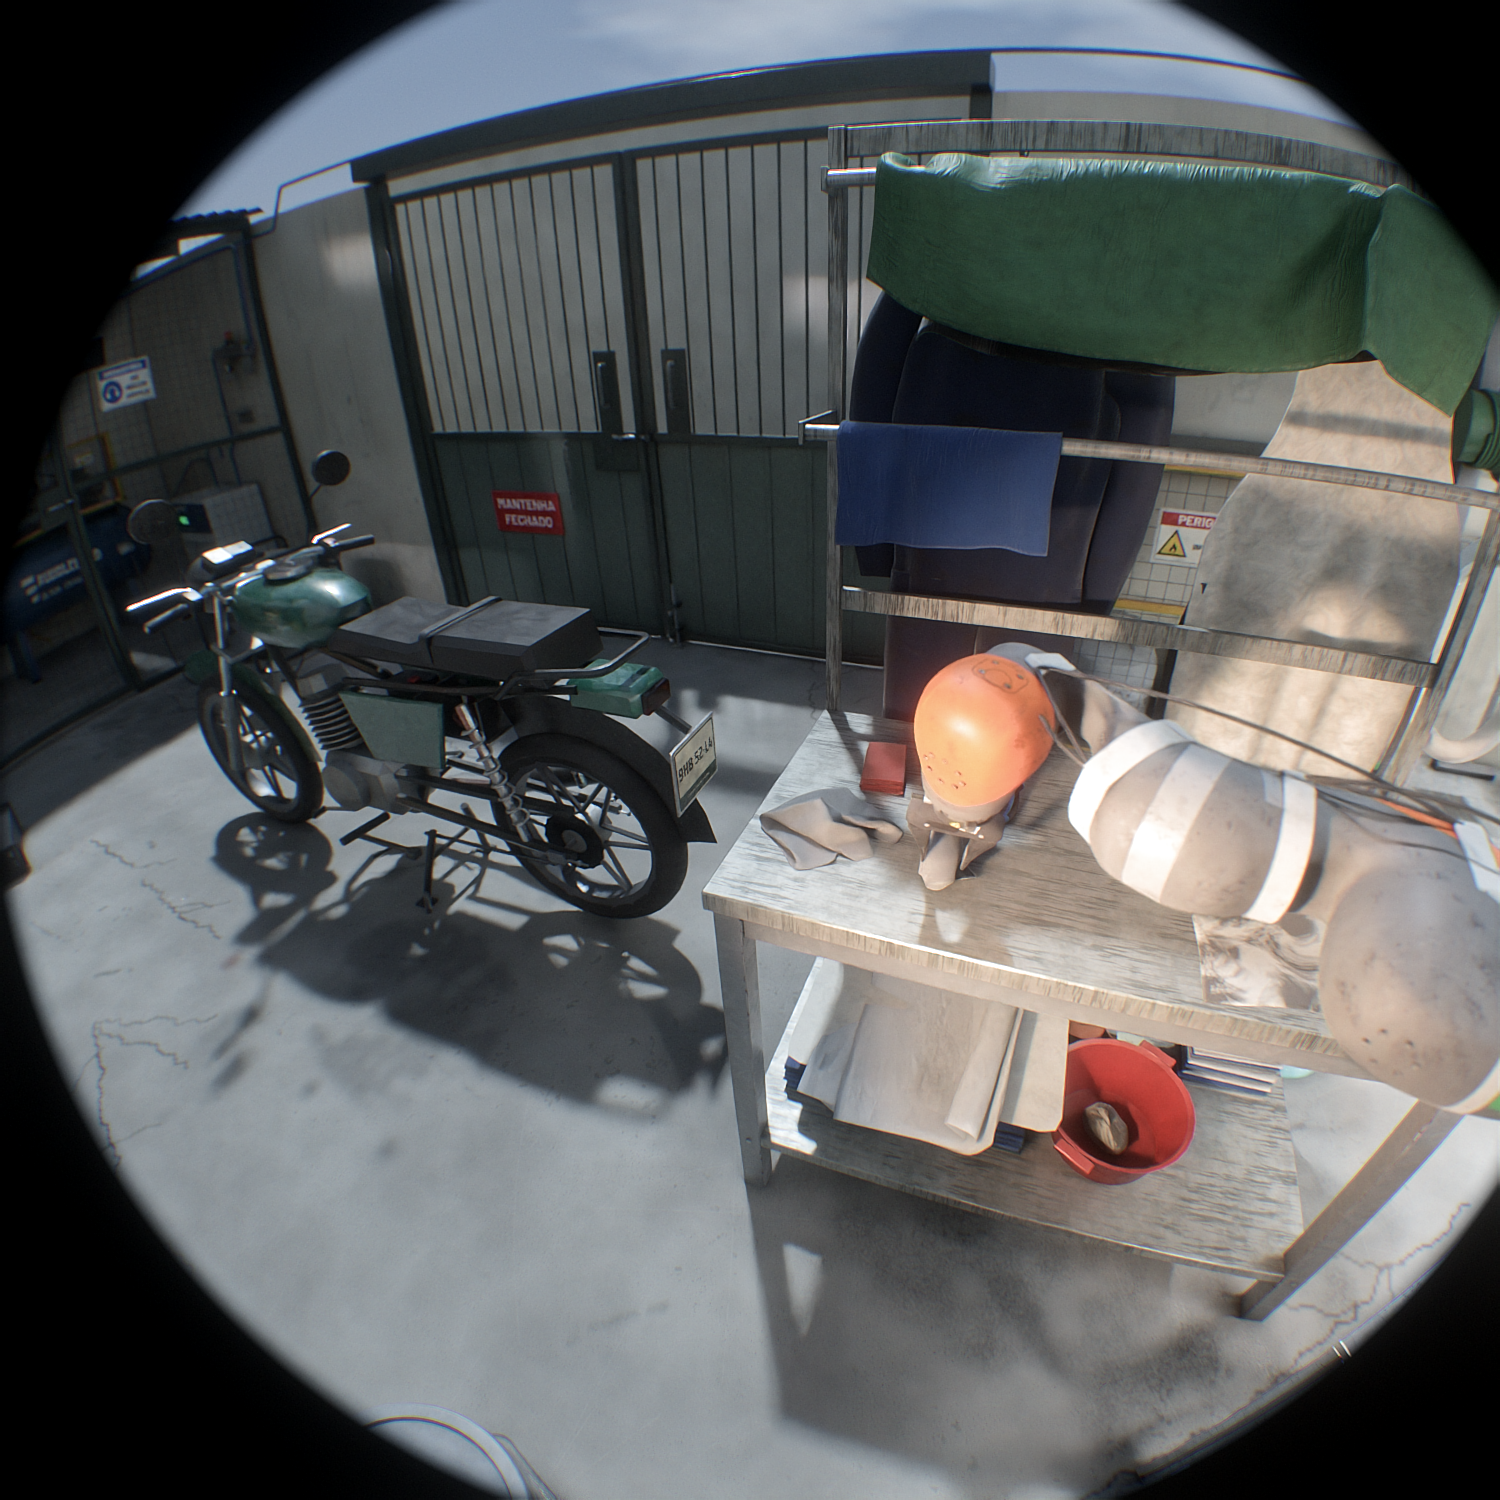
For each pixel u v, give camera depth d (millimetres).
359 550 4213
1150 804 542
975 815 743
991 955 874
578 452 3425
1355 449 970
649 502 3422
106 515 3827
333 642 1664
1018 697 624
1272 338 852
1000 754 618
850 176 916
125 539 3908
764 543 3348
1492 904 417
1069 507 1155
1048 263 866
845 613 3387
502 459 3593
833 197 983
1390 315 734
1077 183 816
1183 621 1186
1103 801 573
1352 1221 904
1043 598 1240
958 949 884
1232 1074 1294
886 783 1167
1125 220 817
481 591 4082
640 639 1626
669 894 1846
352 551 4238
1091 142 853
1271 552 1088
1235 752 1274
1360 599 1080
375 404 3642
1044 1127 1157
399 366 3488
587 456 3427
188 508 3971
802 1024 1346
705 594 3593
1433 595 1021
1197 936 890
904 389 1159
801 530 3256
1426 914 424
